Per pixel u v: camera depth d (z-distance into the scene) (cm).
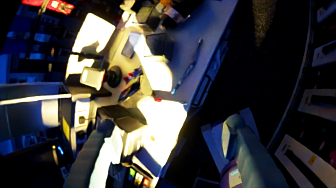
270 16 102.7
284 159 86.5
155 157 47.7
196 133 129.9
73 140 32.4
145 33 43.8
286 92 108.6
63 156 31.5
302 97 96.5
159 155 47.2
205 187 112.5
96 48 39.6
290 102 108.2
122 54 45.7
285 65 106.1
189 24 40.4
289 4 93.7
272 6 99.9
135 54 45.4
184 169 136.8
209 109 125.3
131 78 44.3
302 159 64.6
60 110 32.0
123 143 35.0
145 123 45.1
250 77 115.0
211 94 123.6
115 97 49.0
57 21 192.3
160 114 45.3
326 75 78.5
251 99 116.7
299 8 90.8
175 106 44.0
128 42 44.5
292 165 72.3
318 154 55.6
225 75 119.5
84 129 48.3
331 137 82.3
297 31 97.5
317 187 34.0
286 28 100.4
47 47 31.8
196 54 41.0
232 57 116.5
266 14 103.3
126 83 44.9
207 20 39.1
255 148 10.9
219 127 100.8
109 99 49.9
